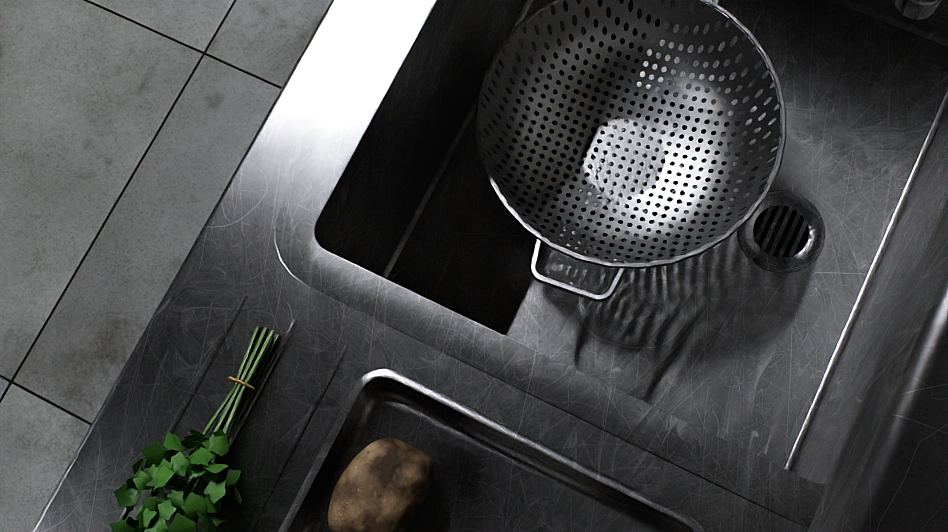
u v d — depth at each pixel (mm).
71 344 1810
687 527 820
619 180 1173
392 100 972
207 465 828
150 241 1845
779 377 1121
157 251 1839
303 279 912
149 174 1875
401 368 889
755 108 1195
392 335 896
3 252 1861
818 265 1147
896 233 1122
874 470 193
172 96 1909
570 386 873
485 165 1082
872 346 961
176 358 905
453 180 1202
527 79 1167
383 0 972
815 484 839
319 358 896
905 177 1163
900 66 1194
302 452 878
